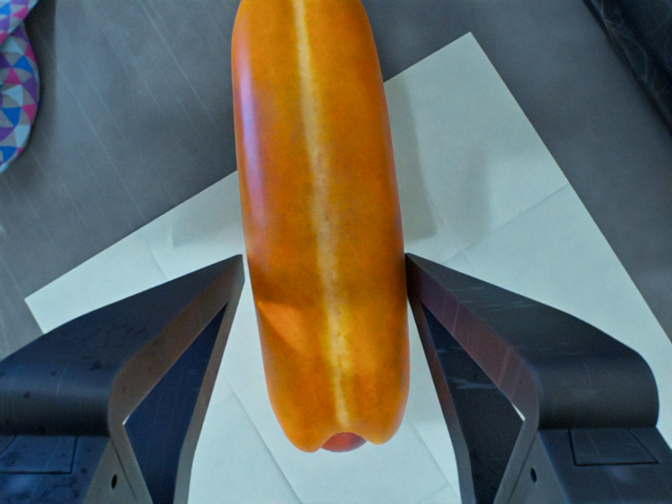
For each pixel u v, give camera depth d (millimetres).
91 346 78
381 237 130
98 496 66
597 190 162
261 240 129
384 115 140
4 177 159
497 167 162
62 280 157
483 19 166
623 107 165
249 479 153
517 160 162
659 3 139
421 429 155
